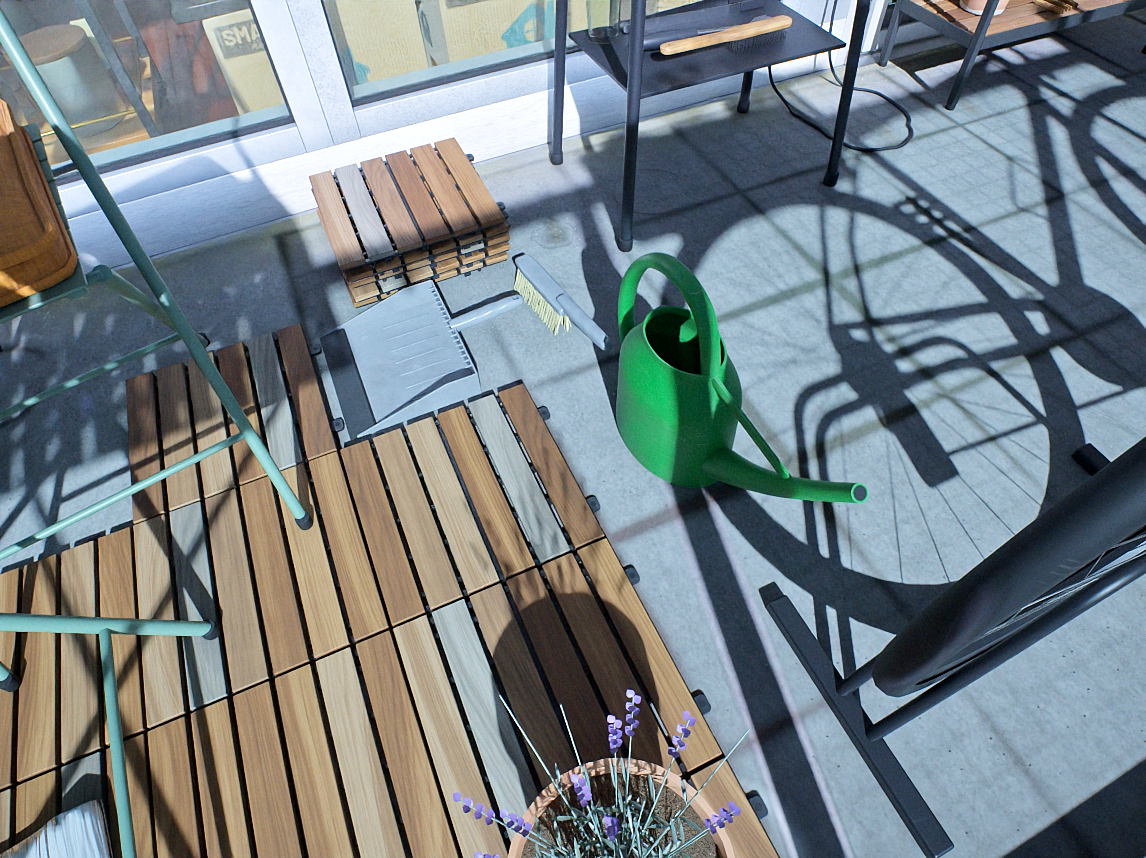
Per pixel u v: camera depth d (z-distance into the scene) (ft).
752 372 3.587
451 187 4.063
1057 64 5.545
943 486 3.134
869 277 4.006
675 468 3.066
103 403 3.597
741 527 3.041
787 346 3.691
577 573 2.855
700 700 2.582
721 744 2.500
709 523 3.058
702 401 2.759
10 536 3.118
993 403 3.416
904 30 5.637
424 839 2.281
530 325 3.845
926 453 3.247
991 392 3.459
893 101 5.175
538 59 4.544
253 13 3.655
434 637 2.728
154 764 2.442
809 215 4.377
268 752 2.461
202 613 2.794
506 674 2.613
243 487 3.163
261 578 2.882
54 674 2.651
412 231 3.820
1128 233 4.198
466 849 2.262
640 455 3.195
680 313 2.963
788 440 3.318
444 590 2.828
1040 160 4.699
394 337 3.801
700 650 2.716
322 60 3.925
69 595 2.856
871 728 2.420
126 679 2.633
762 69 5.289
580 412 3.460
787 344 3.700
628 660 2.701
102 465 3.350
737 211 4.421
